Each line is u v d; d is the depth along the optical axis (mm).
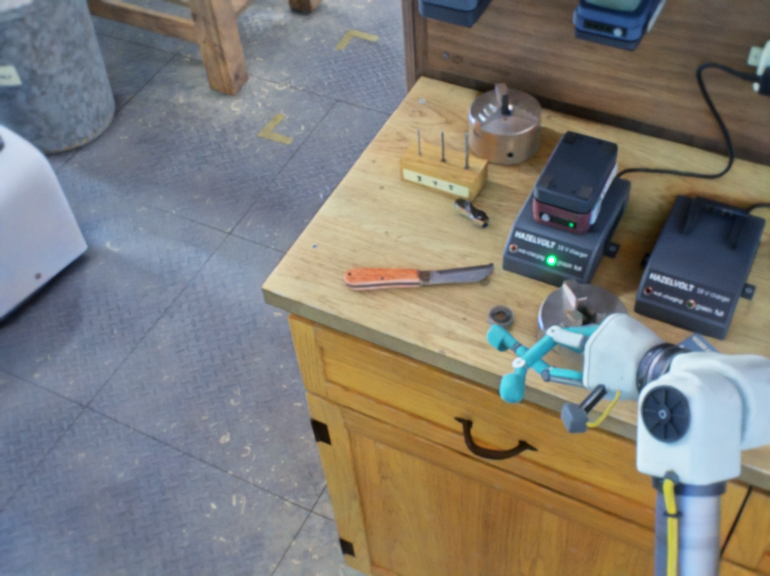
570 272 1149
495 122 1297
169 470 2071
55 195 2321
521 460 1210
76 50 2602
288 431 2117
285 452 2083
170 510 2008
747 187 1264
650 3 1010
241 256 2473
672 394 749
